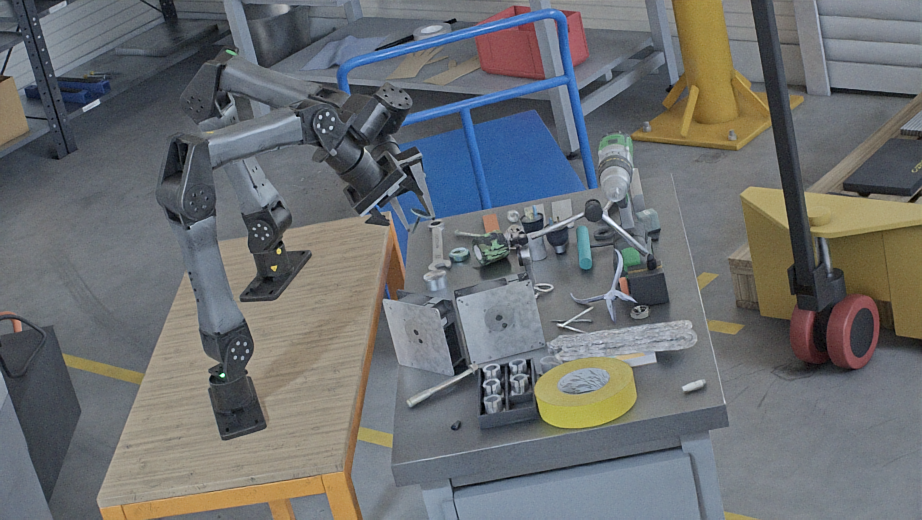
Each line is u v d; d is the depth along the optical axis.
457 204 5.484
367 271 3.577
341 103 3.391
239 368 3.125
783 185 4.409
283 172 6.613
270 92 3.418
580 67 6.340
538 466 2.973
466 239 3.622
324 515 4.529
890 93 6.092
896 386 4.508
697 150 6.037
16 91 7.122
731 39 6.472
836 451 4.312
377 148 3.375
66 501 4.837
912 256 4.510
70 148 7.281
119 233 6.427
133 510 3.013
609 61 6.335
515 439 2.920
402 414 3.064
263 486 2.984
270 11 7.683
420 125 6.746
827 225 4.489
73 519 4.747
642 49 6.532
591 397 2.907
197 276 3.068
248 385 3.163
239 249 3.798
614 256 3.329
